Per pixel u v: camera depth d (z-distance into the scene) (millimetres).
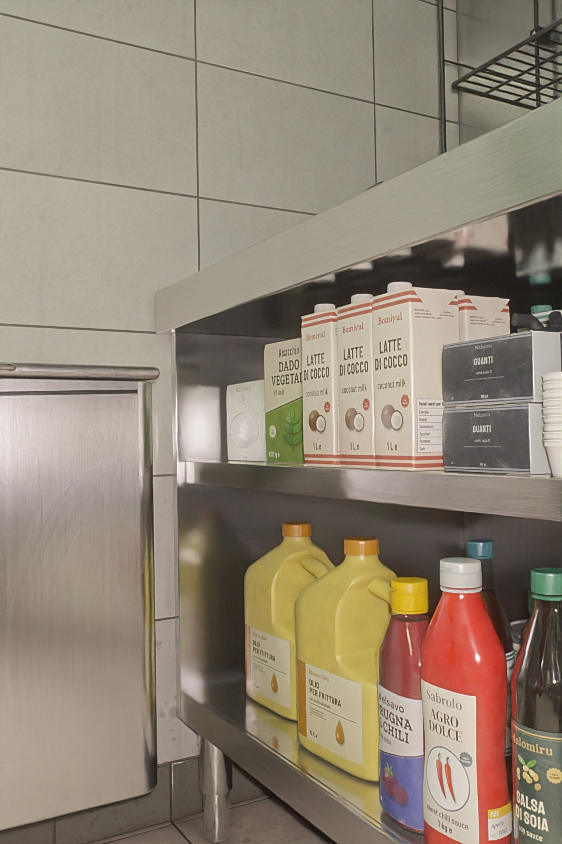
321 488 965
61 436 977
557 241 750
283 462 1155
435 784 775
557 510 649
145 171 1370
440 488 775
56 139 1295
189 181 1411
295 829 1327
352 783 955
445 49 1720
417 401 815
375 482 868
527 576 1493
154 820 1346
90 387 996
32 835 1247
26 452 956
